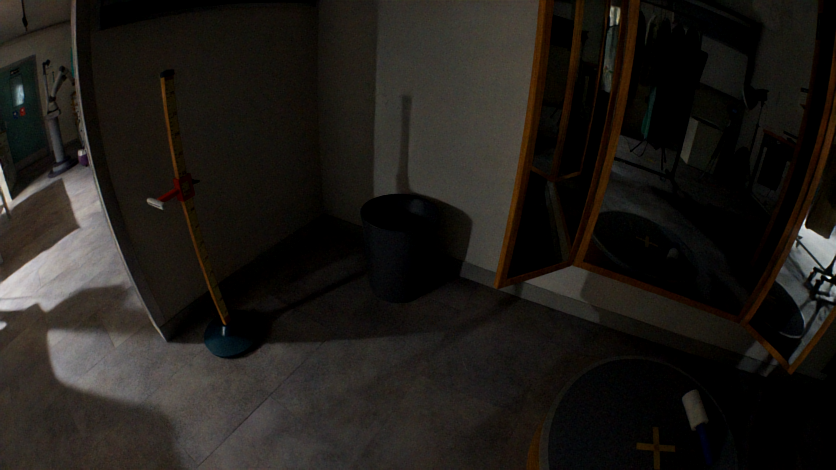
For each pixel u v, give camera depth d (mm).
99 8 362
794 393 668
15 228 1286
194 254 940
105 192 589
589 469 533
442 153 1115
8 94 1987
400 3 912
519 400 855
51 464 348
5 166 1697
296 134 1212
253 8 801
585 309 1113
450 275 1316
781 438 536
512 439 751
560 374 929
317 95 1233
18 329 649
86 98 451
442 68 971
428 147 1129
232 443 657
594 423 630
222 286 1080
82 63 400
